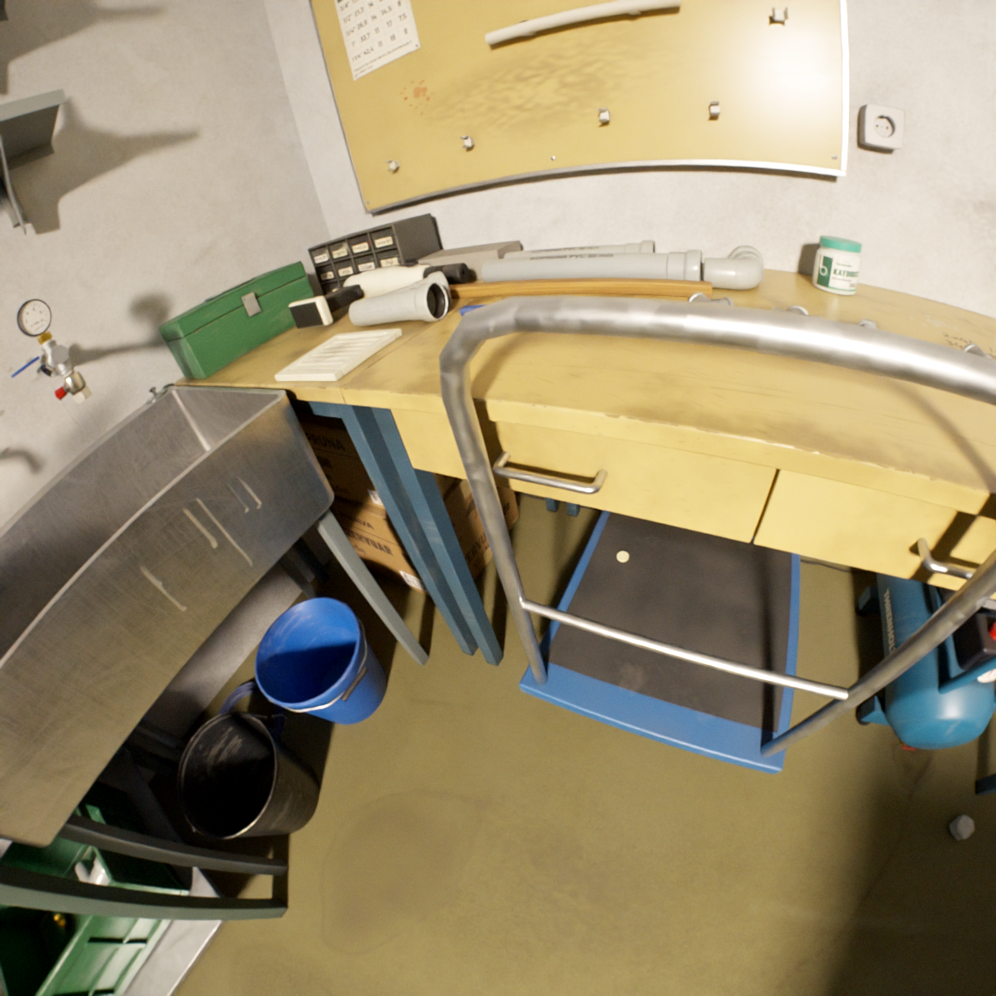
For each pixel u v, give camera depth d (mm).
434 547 682
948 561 243
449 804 744
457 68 570
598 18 416
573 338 457
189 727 922
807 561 1010
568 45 473
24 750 217
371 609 1189
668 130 523
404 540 723
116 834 325
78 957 211
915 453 223
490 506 404
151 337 710
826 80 331
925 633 235
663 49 419
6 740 200
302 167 897
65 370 406
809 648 832
